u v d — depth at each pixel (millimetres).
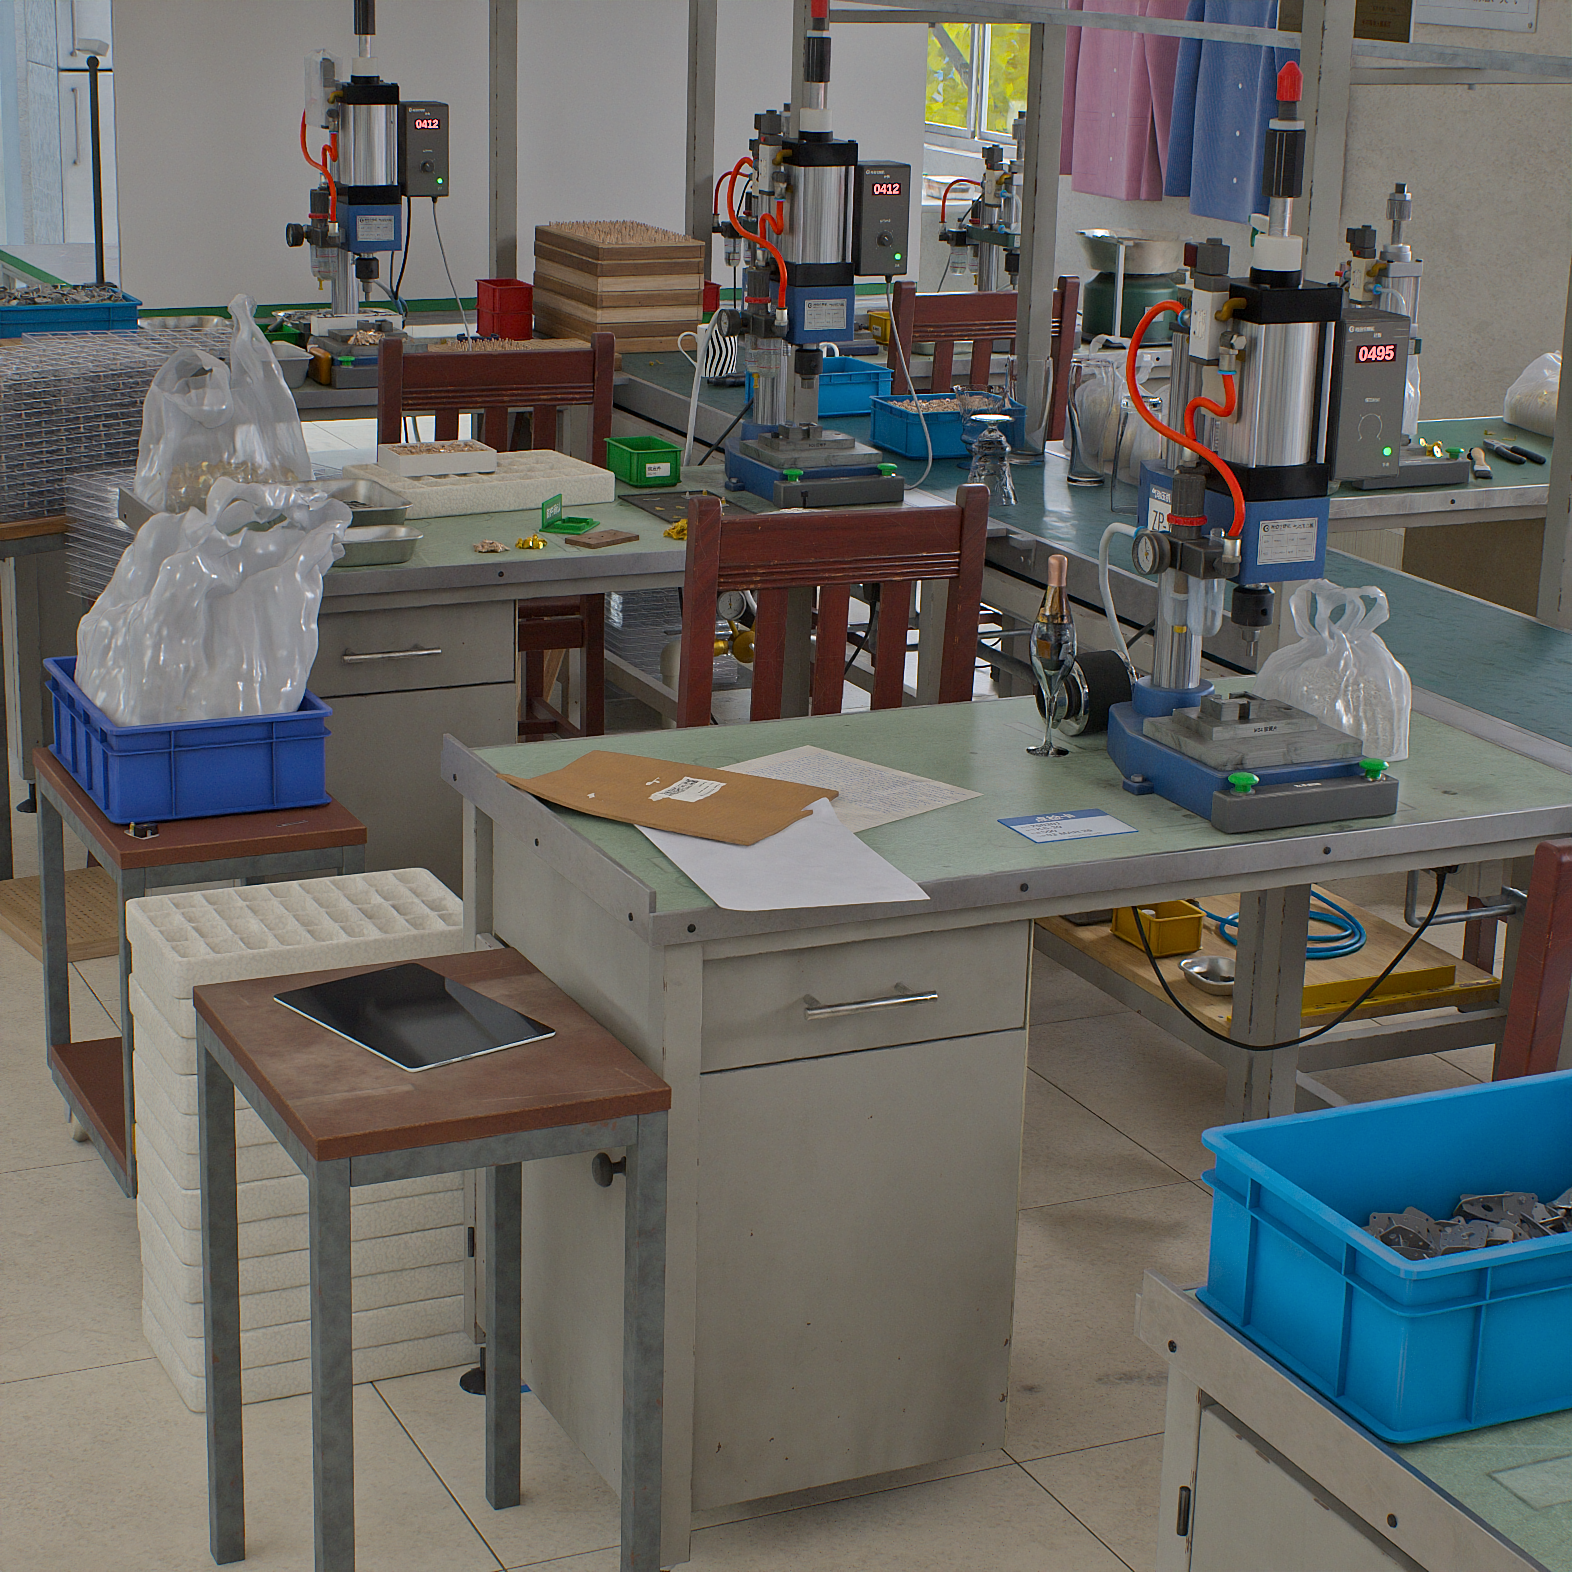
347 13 6593
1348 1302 1961
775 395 4976
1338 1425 1926
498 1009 2997
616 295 6218
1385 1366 1936
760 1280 3112
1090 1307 3837
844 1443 3209
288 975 3089
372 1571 3198
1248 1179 2043
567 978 3225
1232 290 3173
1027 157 5295
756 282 4764
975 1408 3268
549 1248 3295
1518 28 7384
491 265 6466
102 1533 3257
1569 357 4067
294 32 6554
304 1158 2740
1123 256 6451
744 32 7005
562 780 3283
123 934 3720
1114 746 3423
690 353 6286
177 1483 3361
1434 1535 1844
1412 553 5685
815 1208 3117
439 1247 3582
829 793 3259
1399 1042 4227
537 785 3228
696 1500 3150
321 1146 2699
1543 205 7371
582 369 5266
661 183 7012
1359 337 3214
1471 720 3647
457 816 4479
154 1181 3548
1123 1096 4509
